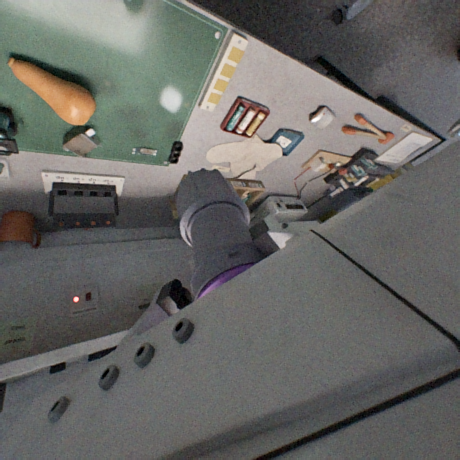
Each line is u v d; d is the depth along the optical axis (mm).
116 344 419
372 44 1457
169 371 51
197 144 571
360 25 1324
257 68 439
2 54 311
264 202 950
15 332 545
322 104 575
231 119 513
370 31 1375
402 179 52
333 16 1236
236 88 464
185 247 896
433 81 1942
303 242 57
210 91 436
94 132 437
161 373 53
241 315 50
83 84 373
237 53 388
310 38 1306
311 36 1297
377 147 858
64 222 527
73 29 310
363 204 54
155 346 63
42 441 63
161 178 647
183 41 361
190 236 168
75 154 488
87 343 401
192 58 387
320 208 1295
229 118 505
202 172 205
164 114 466
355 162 851
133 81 392
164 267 816
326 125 616
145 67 378
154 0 308
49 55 327
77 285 662
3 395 438
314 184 985
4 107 369
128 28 326
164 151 556
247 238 126
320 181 976
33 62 328
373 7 1256
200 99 459
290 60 445
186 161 614
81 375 81
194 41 365
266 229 97
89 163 523
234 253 111
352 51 1459
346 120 660
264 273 57
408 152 966
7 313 560
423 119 2432
